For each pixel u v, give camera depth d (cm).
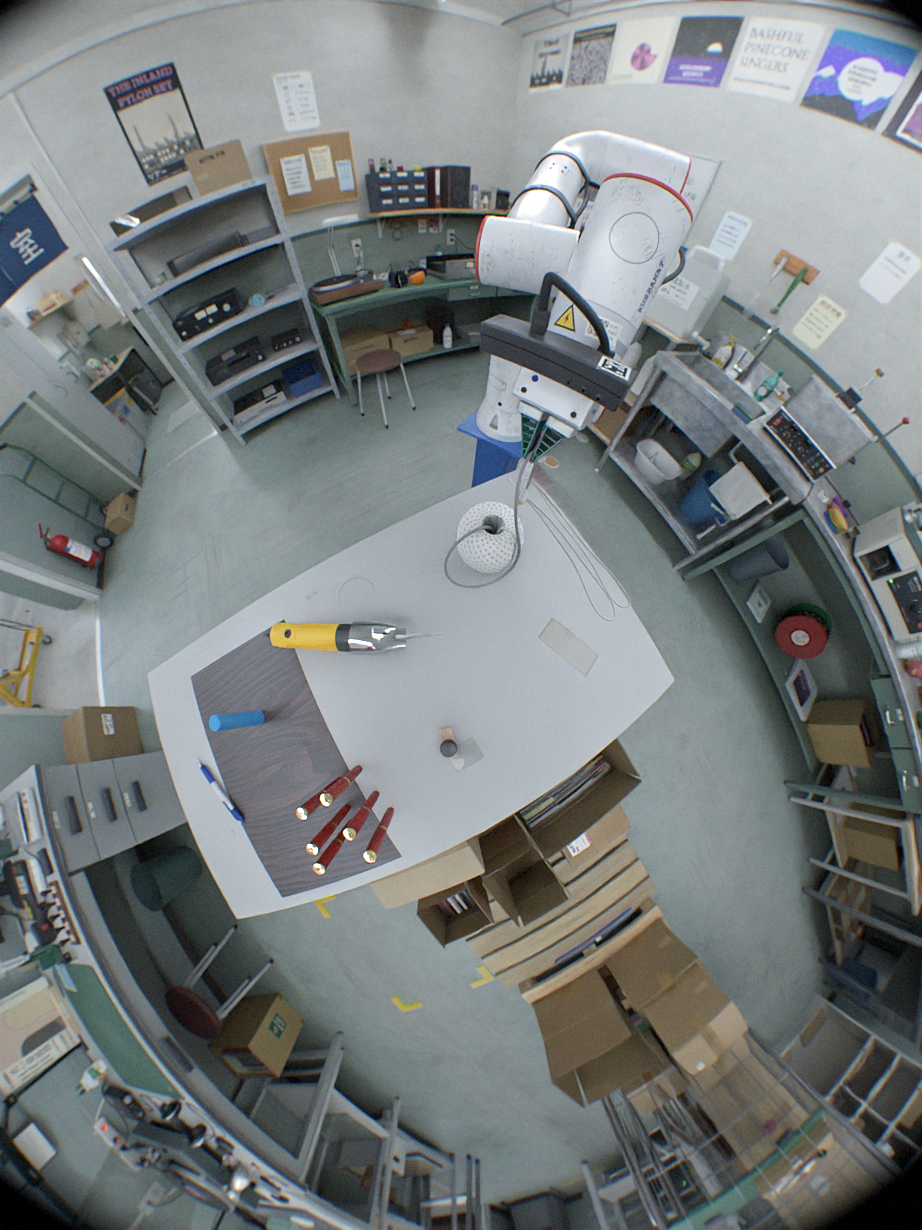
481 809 32.2
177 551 140.0
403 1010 59.0
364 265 124.2
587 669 38.6
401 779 33.6
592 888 77.2
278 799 31.5
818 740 80.0
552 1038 35.8
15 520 65.5
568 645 39.8
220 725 26.0
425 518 46.5
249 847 28.4
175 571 135.3
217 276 84.7
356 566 43.6
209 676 37.0
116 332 136.2
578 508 149.1
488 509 37.3
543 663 38.9
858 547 46.4
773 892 65.4
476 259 18.3
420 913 59.7
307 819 30.8
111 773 60.2
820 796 82.5
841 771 67.6
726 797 93.7
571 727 35.9
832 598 78.8
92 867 45.9
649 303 12.8
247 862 27.4
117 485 143.0
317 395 170.8
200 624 124.6
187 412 196.0
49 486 92.2
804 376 53.9
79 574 112.0
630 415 114.2
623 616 41.2
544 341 14.5
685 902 75.0
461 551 39.4
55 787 36.4
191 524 146.8
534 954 67.1
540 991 57.0
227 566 136.1
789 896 60.9
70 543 100.0
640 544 142.5
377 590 42.3
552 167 13.3
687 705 112.6
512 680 38.2
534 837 60.1
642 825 93.8
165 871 62.0
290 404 164.6
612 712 36.4
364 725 35.9
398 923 79.8
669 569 137.7
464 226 118.2
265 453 165.3
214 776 31.8
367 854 20.8
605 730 35.5
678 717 110.8
